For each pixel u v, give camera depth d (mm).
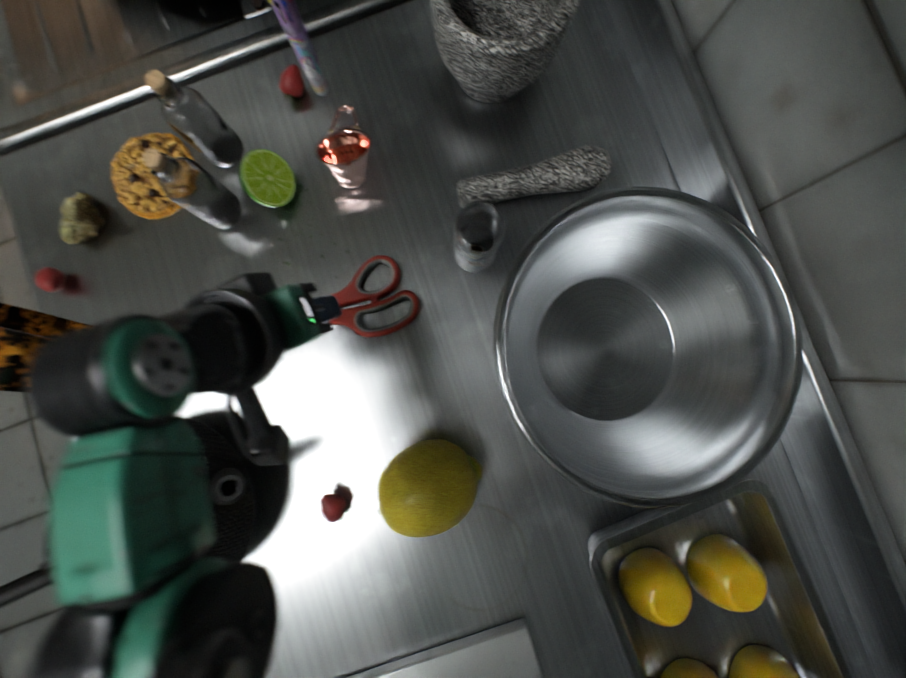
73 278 402
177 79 414
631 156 395
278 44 417
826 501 342
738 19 298
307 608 372
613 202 312
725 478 289
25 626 1241
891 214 246
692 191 375
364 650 368
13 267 1329
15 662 1233
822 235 290
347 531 376
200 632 118
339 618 371
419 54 410
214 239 401
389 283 382
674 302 368
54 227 407
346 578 373
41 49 427
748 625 357
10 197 411
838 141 260
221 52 412
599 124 399
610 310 381
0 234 1338
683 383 363
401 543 374
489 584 369
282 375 389
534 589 368
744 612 358
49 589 1247
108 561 128
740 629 357
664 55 354
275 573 375
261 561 377
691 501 288
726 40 312
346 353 389
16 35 429
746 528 358
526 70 335
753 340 324
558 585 367
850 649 356
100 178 410
